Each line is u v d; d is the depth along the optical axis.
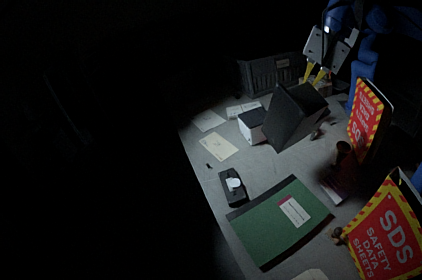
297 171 0.610
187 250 1.172
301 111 0.320
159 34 2.608
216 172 0.730
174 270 1.049
